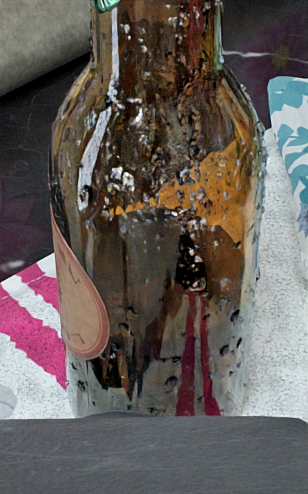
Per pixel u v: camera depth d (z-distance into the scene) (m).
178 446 0.061
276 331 0.398
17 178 0.472
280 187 0.459
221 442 0.062
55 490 0.057
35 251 0.437
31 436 0.063
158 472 0.058
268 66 0.533
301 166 0.429
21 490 0.057
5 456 0.061
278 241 0.434
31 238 0.443
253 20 0.565
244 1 0.579
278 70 0.530
